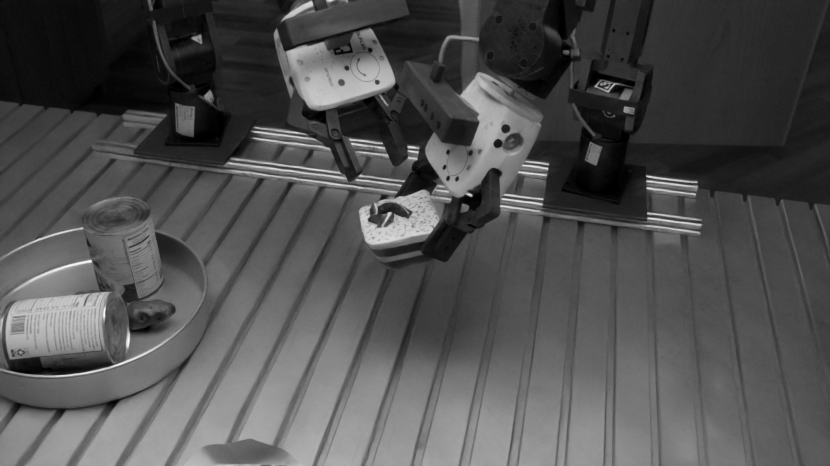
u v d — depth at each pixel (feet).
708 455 2.797
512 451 2.836
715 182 8.881
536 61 2.349
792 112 9.294
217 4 12.530
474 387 3.014
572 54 2.547
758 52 8.894
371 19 2.686
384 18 2.705
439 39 11.704
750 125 9.385
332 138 2.782
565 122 9.360
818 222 3.940
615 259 3.708
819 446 2.837
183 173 4.107
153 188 4.023
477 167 2.600
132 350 3.114
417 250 2.754
